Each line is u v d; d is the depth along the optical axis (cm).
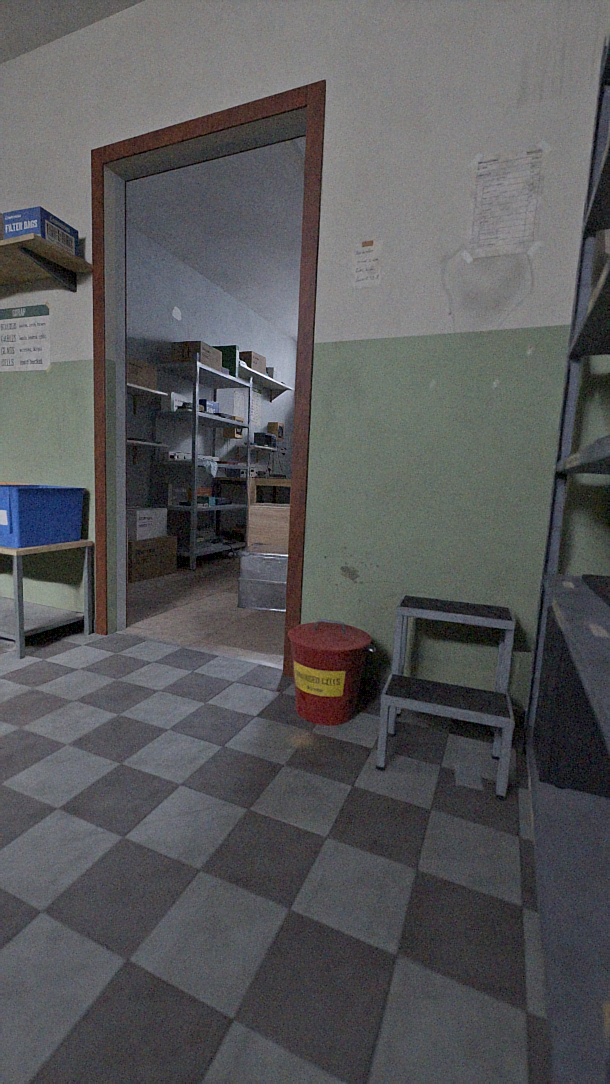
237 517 546.9
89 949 79.9
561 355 144.9
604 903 84.1
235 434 497.9
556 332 144.8
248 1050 66.9
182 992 73.9
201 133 183.2
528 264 145.8
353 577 178.6
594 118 124.7
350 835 108.3
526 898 93.8
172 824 109.2
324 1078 64.1
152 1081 63.0
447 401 159.2
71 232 204.4
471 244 151.2
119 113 198.3
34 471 240.2
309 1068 65.1
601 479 144.1
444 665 168.7
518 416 151.2
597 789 112.0
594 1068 60.0
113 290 215.0
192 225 356.9
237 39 174.9
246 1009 72.0
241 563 287.3
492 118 145.6
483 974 78.8
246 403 541.3
